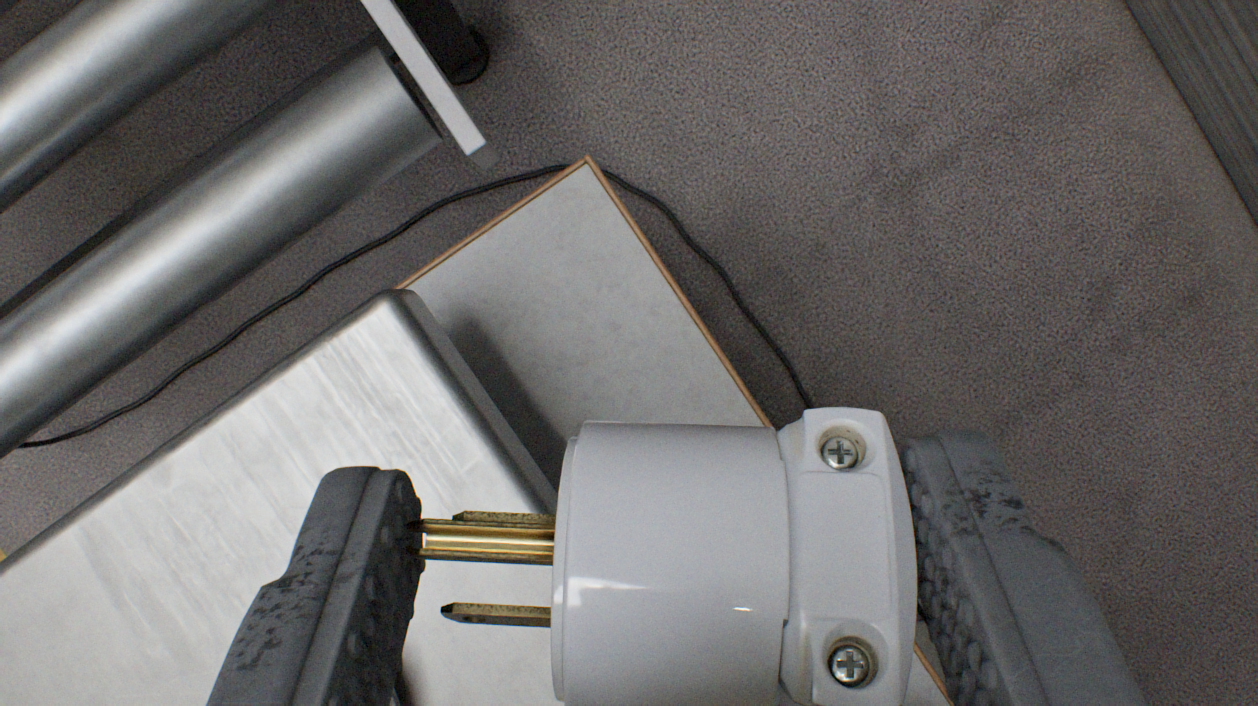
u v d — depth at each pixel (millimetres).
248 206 303
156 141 1121
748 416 409
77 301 304
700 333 406
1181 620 1189
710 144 1132
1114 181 1143
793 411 1159
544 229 401
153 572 309
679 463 117
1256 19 941
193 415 1147
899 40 1126
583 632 109
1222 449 1172
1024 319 1155
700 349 406
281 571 309
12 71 299
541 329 405
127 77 305
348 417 306
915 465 118
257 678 94
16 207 1124
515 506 309
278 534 308
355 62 308
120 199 1125
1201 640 1192
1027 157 1139
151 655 311
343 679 99
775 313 1149
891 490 117
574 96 1125
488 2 1115
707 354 407
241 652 98
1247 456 1173
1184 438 1170
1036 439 1167
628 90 1126
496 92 1123
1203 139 1141
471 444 307
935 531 110
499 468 308
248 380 1145
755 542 110
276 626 100
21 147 304
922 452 117
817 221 1141
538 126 1127
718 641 109
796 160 1135
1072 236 1147
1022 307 1153
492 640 312
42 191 1123
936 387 1159
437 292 403
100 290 304
